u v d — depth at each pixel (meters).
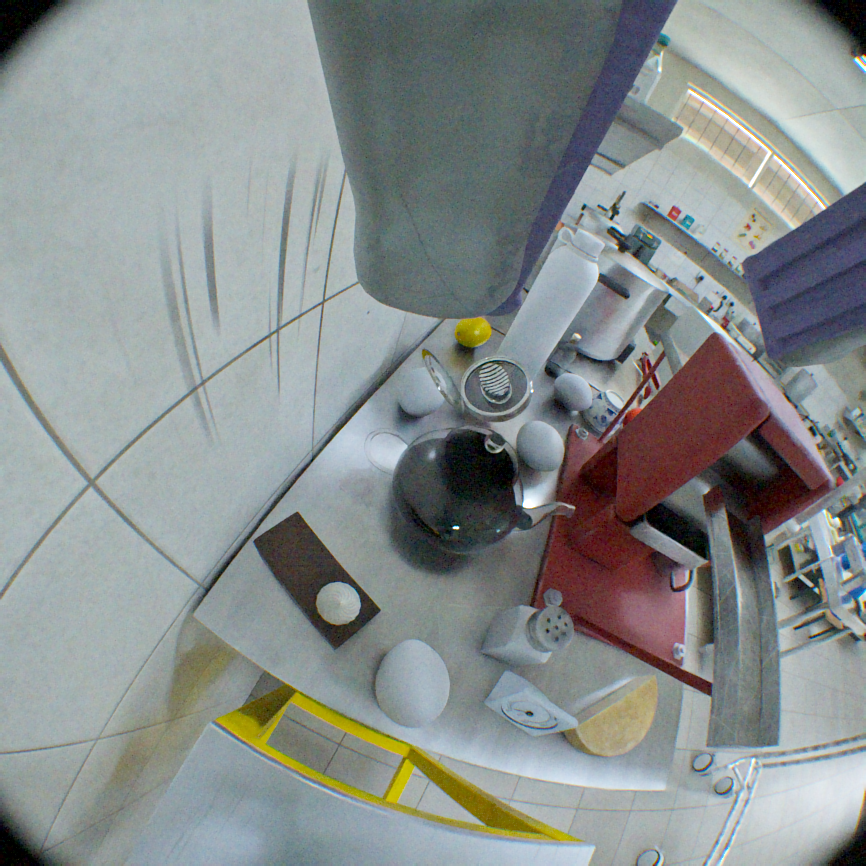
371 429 0.436
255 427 0.243
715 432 0.231
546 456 0.439
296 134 0.114
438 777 0.432
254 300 0.169
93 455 0.104
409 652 0.242
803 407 2.788
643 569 0.414
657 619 0.368
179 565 0.210
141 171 0.064
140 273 0.091
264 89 0.081
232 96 0.072
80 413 0.090
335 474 0.380
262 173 0.115
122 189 0.062
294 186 0.139
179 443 0.165
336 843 0.131
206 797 0.122
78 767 0.090
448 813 0.630
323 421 0.379
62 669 0.094
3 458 0.057
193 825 0.101
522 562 0.384
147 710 0.204
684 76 1.408
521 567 0.380
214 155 0.087
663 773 0.236
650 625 0.359
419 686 0.217
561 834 0.187
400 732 0.234
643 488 0.305
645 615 0.367
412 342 0.568
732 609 0.168
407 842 0.144
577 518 0.434
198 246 0.111
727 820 0.440
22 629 0.067
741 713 0.128
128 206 0.069
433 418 0.482
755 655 0.162
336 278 0.238
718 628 0.171
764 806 0.578
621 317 0.658
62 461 0.087
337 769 0.654
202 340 0.146
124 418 0.117
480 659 0.299
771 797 0.611
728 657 0.147
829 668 1.323
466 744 0.240
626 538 0.346
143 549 0.161
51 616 0.088
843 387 2.327
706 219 2.292
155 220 0.083
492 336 0.679
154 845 0.071
